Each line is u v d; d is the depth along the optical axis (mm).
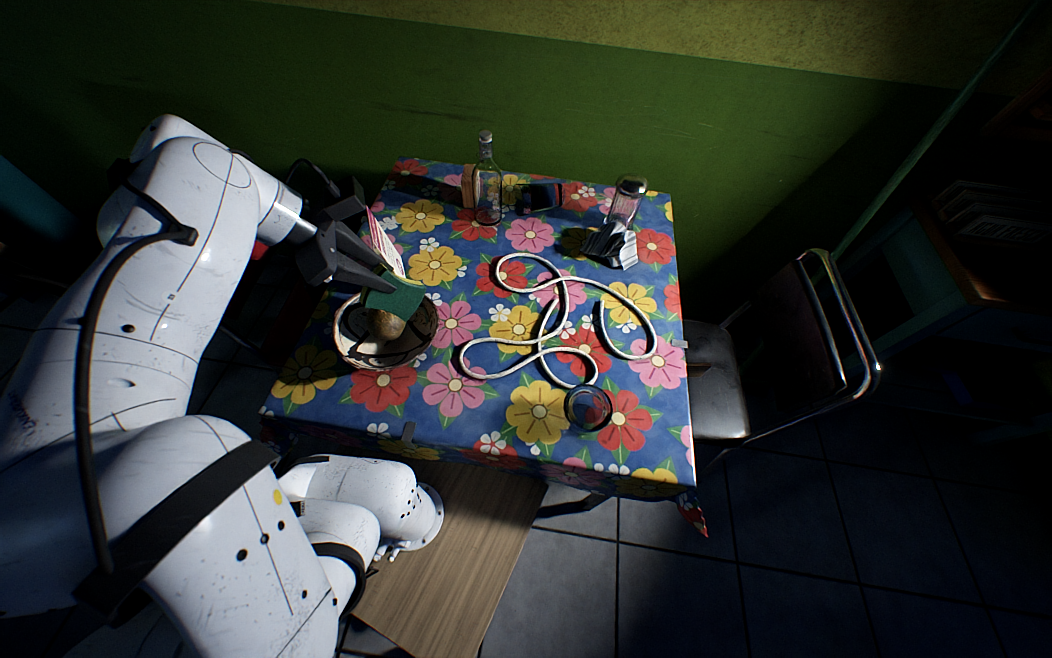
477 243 934
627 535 1276
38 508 174
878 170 1024
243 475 209
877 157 996
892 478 1423
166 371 257
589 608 1165
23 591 175
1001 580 1261
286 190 434
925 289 1004
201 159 300
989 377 1419
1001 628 1190
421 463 818
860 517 1344
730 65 875
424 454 734
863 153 993
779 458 1442
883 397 1360
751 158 1048
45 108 1264
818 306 837
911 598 1221
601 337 806
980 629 1186
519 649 1104
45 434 203
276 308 1687
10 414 206
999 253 938
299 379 721
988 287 874
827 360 774
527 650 1104
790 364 868
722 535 1291
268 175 422
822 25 793
